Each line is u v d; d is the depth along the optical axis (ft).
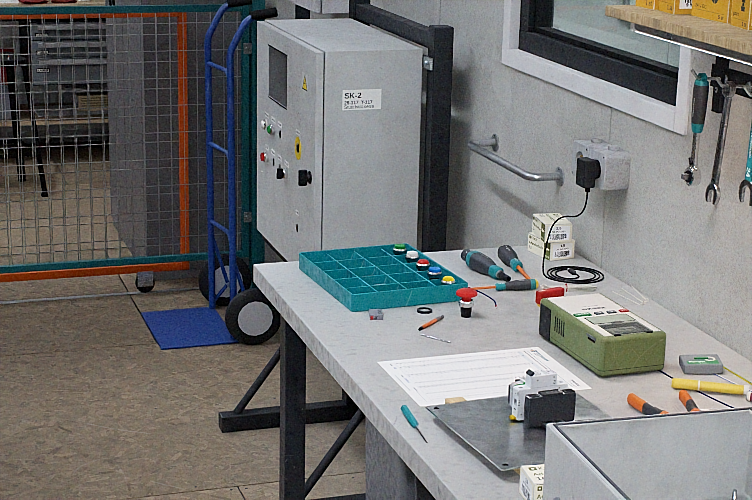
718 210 8.941
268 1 18.654
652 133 9.640
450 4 12.835
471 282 9.986
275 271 10.124
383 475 11.799
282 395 10.424
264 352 17.154
